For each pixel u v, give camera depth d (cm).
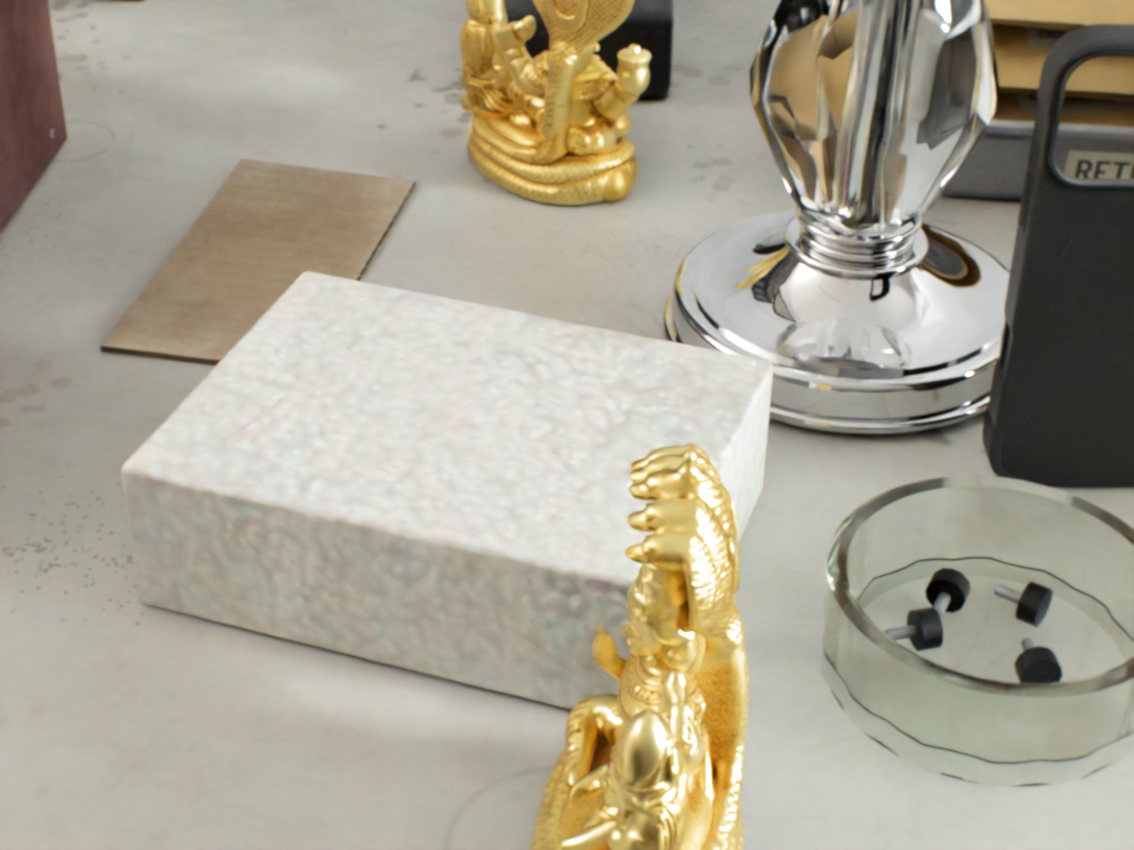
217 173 80.1
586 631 51.4
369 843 49.2
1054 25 77.5
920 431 65.3
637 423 56.2
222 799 50.3
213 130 83.4
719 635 46.0
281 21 93.6
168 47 90.7
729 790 47.9
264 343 59.4
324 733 52.5
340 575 53.3
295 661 54.9
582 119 77.1
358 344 59.5
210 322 69.5
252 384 57.5
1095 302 58.7
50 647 55.2
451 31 93.1
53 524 60.0
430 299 61.8
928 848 49.4
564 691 52.8
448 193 79.0
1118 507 61.9
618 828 43.2
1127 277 58.2
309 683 54.1
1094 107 80.6
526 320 60.9
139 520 54.7
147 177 79.6
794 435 65.0
